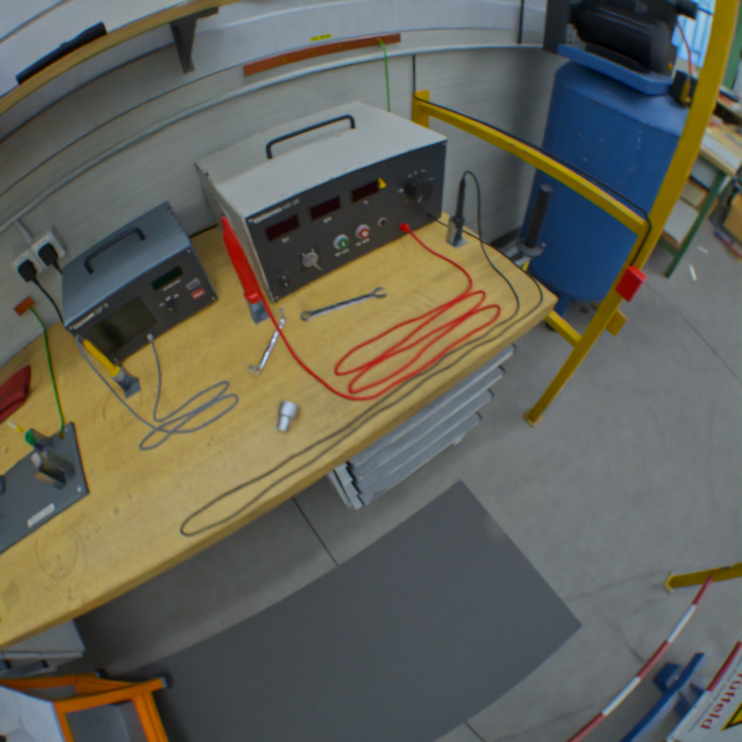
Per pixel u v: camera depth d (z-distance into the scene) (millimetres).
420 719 875
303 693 956
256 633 1086
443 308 691
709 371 1451
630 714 703
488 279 730
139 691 753
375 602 1135
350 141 662
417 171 682
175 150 728
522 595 1087
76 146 562
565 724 762
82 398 656
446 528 1255
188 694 933
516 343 1644
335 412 604
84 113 520
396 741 829
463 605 1098
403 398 607
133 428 612
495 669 950
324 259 721
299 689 966
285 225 606
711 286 1764
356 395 617
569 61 864
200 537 506
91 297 574
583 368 1545
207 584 1190
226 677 986
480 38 884
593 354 1578
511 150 827
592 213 1101
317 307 722
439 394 645
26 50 319
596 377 1514
